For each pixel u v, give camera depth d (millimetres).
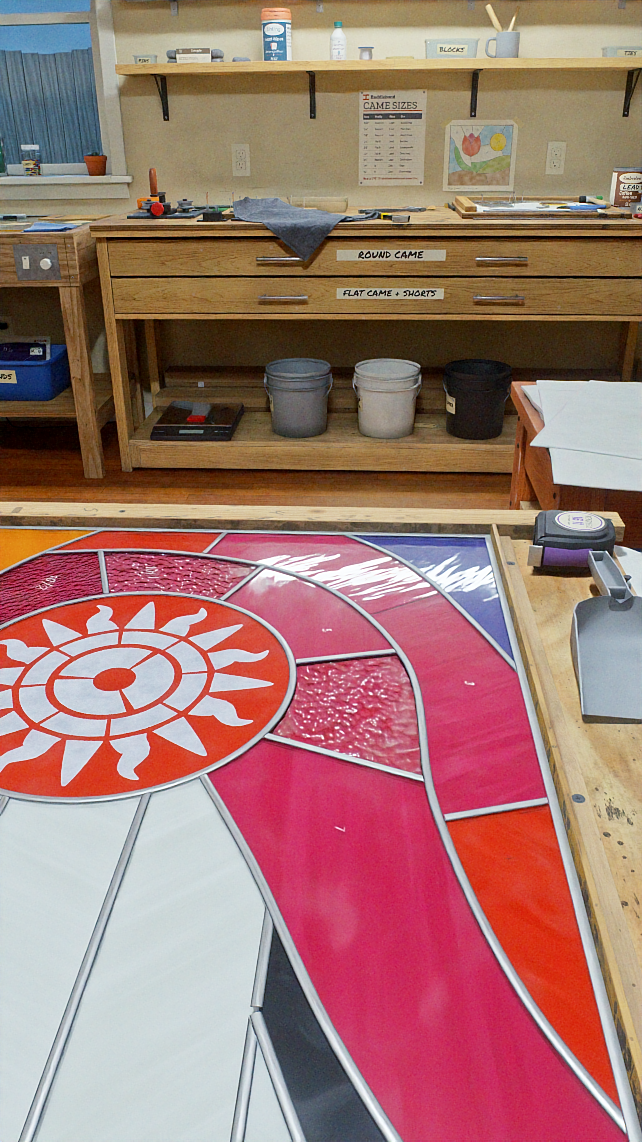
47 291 3644
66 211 3493
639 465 1543
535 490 1951
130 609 809
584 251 2843
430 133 3278
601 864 523
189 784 593
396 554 906
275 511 972
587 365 3635
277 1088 401
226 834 551
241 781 595
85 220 3316
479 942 475
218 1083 406
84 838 548
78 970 462
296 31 3154
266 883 512
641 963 467
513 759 613
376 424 3207
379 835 549
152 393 3709
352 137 3303
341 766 608
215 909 498
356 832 551
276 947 474
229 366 3698
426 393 3533
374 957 468
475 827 554
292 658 728
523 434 2078
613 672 712
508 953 469
